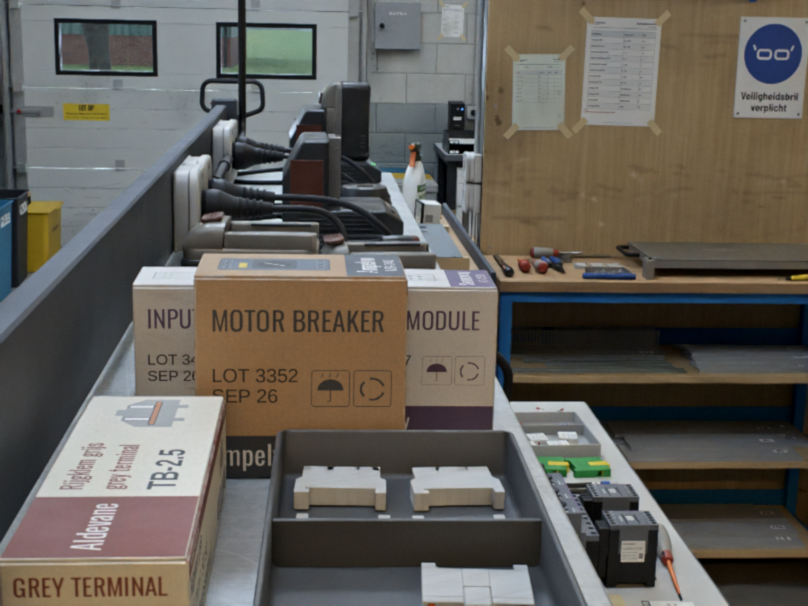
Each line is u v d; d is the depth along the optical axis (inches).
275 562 23.13
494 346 30.46
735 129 143.41
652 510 69.16
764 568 148.02
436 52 337.13
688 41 140.89
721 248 140.31
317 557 23.16
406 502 26.42
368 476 26.68
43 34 326.80
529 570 23.28
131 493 21.30
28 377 24.21
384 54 336.28
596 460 75.46
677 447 138.19
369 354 27.46
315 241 43.32
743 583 143.90
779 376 134.90
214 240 43.14
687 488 152.43
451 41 336.79
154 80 331.26
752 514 147.14
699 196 144.79
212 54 330.89
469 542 23.26
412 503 26.15
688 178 144.24
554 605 21.74
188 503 20.92
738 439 141.20
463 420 30.82
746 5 140.49
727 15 140.58
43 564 18.70
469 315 30.26
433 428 30.82
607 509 62.36
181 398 26.64
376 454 27.70
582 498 62.58
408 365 30.44
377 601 21.90
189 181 49.19
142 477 22.05
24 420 23.89
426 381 30.55
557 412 83.37
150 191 42.46
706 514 146.81
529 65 140.18
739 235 146.12
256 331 27.17
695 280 132.06
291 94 334.54
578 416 82.58
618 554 59.07
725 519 145.66
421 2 334.06
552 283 130.31
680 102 142.30
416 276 31.23
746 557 139.04
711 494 151.80
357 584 22.54
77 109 331.44
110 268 34.05
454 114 326.14
